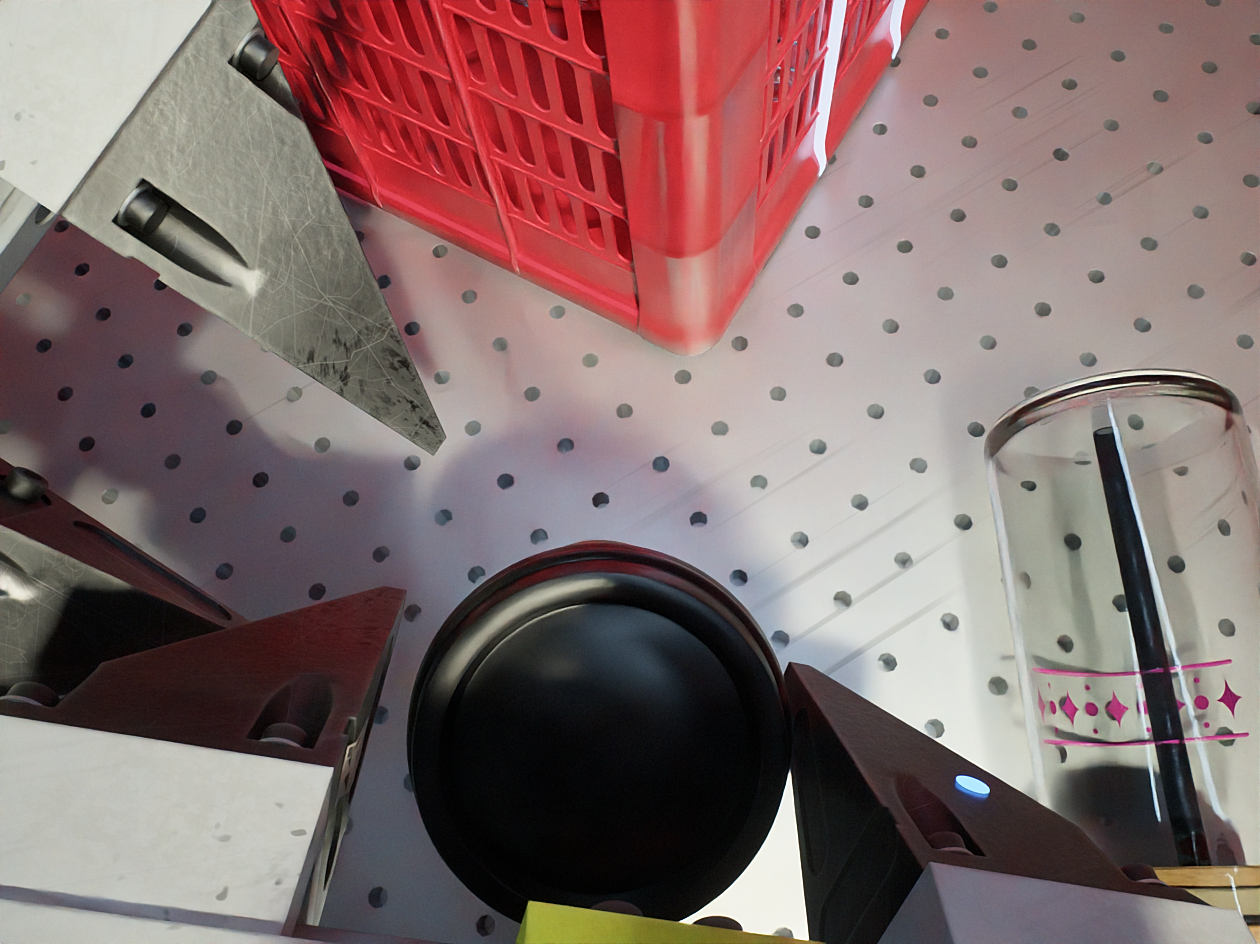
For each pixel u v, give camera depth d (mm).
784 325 372
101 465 370
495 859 158
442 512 357
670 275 319
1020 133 396
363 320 160
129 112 136
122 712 111
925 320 369
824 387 362
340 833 137
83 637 153
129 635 156
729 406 362
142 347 387
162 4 136
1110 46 408
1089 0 417
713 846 160
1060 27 413
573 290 368
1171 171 385
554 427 363
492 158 321
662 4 217
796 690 175
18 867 90
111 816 96
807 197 392
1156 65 404
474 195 352
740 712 160
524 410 367
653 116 251
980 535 339
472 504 355
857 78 384
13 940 84
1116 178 386
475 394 370
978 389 358
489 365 374
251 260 150
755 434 357
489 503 354
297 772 106
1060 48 410
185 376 381
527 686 155
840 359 369
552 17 422
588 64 253
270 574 350
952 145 396
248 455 367
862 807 139
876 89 408
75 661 154
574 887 160
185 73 139
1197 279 368
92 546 159
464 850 155
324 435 368
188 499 363
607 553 161
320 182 152
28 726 102
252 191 147
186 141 142
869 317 371
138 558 170
